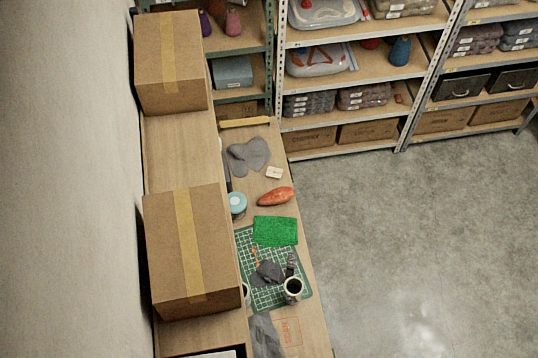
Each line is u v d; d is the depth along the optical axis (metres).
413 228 3.499
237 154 2.688
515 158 3.800
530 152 3.828
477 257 3.392
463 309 3.211
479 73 3.371
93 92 1.156
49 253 0.717
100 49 1.316
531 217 3.547
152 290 1.328
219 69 2.916
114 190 1.224
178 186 1.721
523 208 3.583
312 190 3.650
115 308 1.055
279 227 2.483
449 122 3.648
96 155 1.092
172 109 1.853
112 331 1.002
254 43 2.623
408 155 3.809
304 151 3.654
